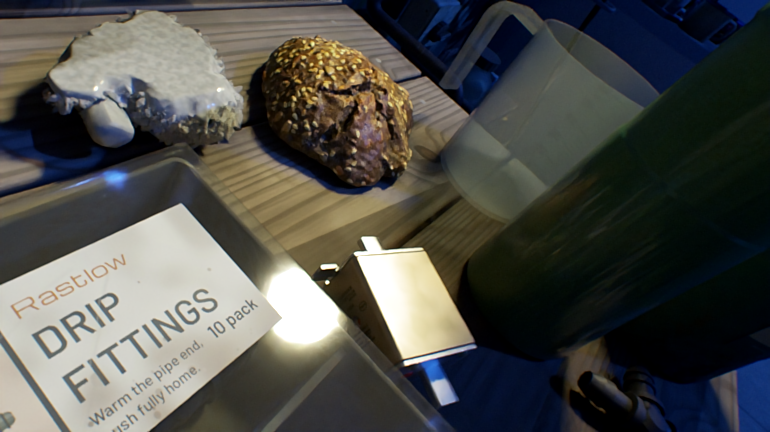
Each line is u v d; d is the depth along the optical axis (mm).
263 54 340
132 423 111
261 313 145
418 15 764
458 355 200
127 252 139
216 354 131
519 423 223
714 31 1277
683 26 1303
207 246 153
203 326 134
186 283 141
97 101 203
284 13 399
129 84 211
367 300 196
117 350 120
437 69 596
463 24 1188
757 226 180
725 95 176
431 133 374
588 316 225
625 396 245
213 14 346
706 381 317
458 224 309
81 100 198
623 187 201
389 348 185
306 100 269
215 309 139
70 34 263
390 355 184
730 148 174
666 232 192
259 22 369
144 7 313
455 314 209
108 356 118
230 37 336
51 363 111
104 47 217
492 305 252
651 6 1319
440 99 424
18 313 115
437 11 748
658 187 190
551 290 228
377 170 285
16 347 110
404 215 290
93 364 115
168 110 209
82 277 128
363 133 276
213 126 223
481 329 254
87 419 107
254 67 324
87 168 214
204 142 233
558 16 1438
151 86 211
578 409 247
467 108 795
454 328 203
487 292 254
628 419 238
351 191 283
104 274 131
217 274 148
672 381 300
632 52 1352
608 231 206
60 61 212
